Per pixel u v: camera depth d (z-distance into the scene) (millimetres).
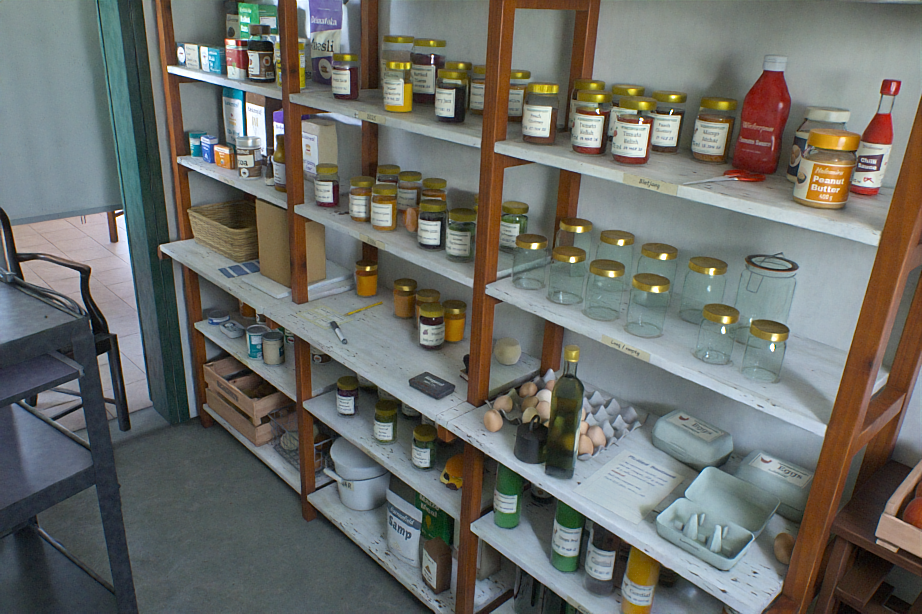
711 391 1677
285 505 2731
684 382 1724
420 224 1845
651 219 1684
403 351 2048
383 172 2162
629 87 1522
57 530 2554
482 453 1866
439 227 1837
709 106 1392
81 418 3203
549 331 1935
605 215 1775
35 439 1894
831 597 1299
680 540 1348
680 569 1323
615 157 1383
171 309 3007
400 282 2239
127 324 4086
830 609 1328
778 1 1372
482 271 1660
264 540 2555
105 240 5360
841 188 1123
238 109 2675
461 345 2099
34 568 2124
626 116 1364
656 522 1383
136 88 2654
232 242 2592
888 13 1249
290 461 2772
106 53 2702
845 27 1302
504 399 1727
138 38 2597
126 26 2567
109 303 4337
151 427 3164
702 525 1419
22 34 2893
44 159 3087
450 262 1789
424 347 2060
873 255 1359
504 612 2149
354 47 2319
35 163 3067
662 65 1573
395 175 2324
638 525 1414
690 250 1630
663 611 1679
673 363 1347
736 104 1391
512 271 1780
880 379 1322
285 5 1975
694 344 1422
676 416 1657
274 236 2377
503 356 1971
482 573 2247
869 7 1268
